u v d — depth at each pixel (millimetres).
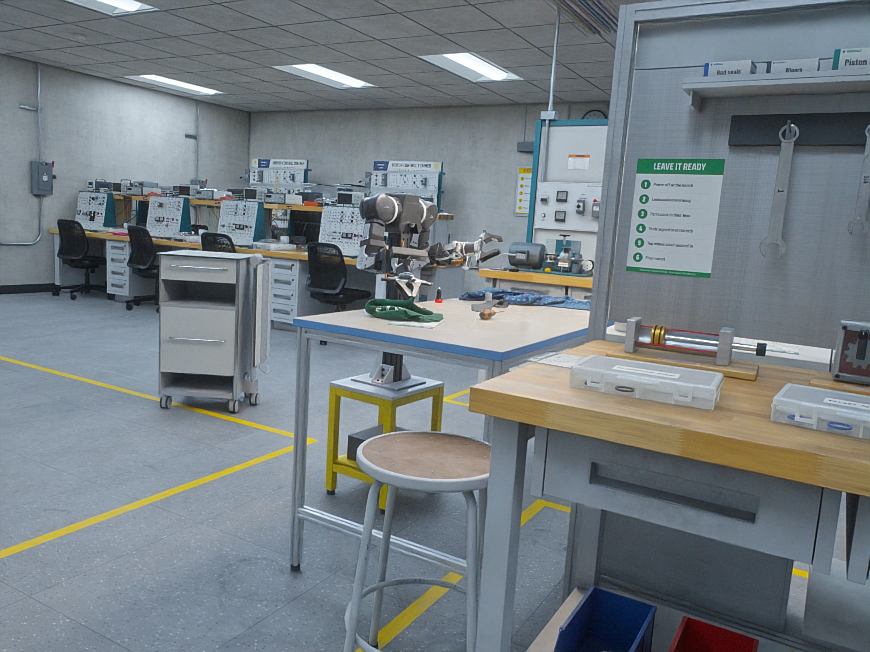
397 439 1689
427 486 1437
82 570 2175
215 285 4197
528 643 1938
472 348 1817
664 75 1760
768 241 1612
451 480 1444
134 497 2733
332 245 6065
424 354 1910
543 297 3084
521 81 7326
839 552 2650
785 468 963
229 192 7822
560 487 1177
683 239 1770
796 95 1620
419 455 1590
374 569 2288
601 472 1165
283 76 7887
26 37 6836
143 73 8286
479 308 2640
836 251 1609
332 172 10232
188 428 3619
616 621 1560
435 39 5869
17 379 4376
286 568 2260
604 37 5494
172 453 3241
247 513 2650
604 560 1969
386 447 1631
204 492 2821
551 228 4876
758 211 1681
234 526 2535
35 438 3332
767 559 1753
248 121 10922
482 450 1653
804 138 1597
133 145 9250
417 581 1832
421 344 1898
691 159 1743
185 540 2407
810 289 1642
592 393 1206
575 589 1809
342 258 6087
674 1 1693
